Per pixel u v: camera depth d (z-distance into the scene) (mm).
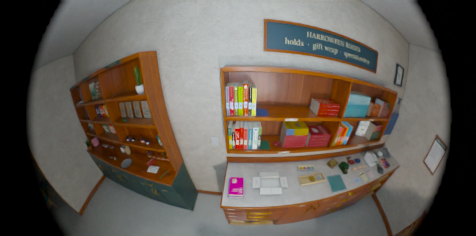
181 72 976
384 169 881
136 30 766
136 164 1265
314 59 863
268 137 1178
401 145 822
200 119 1181
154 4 661
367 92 913
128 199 1417
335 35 727
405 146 726
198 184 1736
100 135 1243
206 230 1266
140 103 1101
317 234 1039
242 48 874
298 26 747
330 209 1099
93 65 881
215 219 1442
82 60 808
